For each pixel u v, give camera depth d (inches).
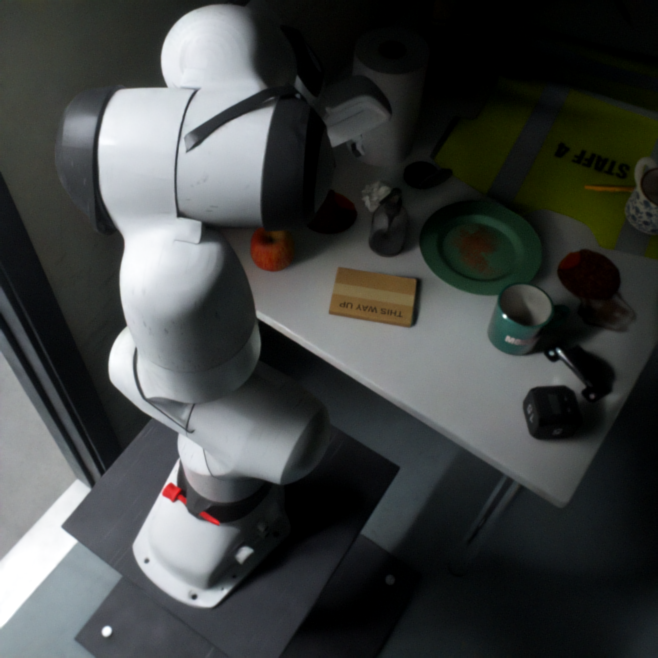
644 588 67.68
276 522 43.54
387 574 68.50
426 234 54.45
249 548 41.04
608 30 67.66
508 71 64.07
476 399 47.78
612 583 68.00
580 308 51.34
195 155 23.54
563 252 54.04
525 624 66.29
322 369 80.93
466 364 49.19
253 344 28.31
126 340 33.96
